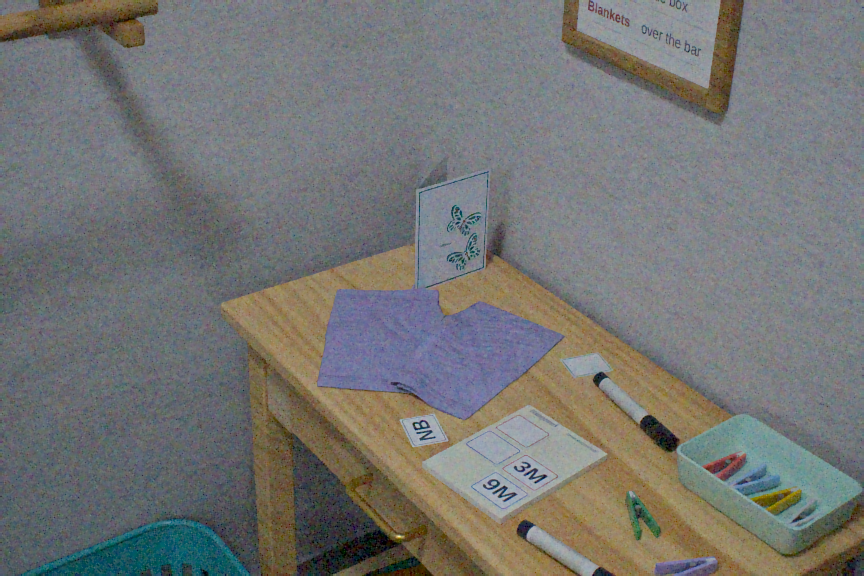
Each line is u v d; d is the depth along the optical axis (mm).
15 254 1499
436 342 1447
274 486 1644
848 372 1254
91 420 1662
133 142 1524
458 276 1606
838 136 1185
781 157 1249
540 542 1180
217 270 1675
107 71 1466
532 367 1444
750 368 1365
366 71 1675
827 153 1201
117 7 1224
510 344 1479
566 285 1593
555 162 1544
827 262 1238
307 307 1541
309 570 2010
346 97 1675
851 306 1228
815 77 1189
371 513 1327
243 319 1515
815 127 1205
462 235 1576
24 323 1545
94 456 1690
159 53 1494
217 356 1737
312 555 2004
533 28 1508
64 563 1719
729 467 1273
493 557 1179
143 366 1673
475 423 1353
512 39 1546
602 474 1285
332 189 1727
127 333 1636
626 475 1285
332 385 1401
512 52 1554
